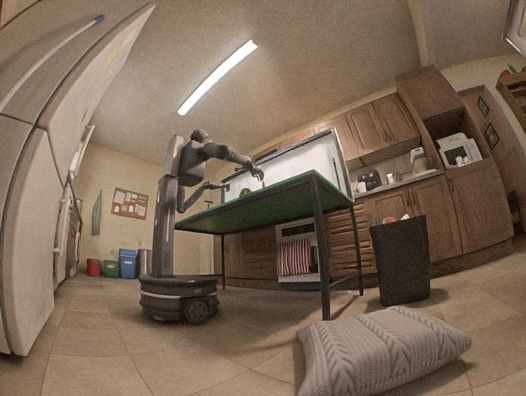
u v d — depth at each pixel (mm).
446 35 958
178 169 1234
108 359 319
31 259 256
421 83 1321
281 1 1136
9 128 149
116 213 2972
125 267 2646
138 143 3086
